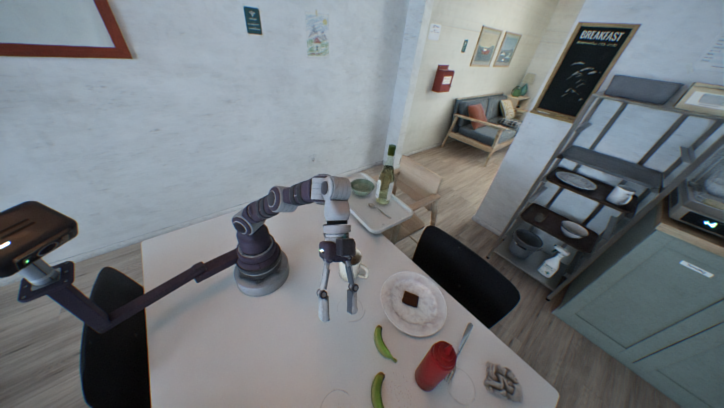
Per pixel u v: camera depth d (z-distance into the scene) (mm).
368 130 2666
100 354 542
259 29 1528
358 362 595
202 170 1749
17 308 1278
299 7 1609
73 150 1275
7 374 1054
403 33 2283
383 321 687
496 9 3032
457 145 4028
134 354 639
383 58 2283
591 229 1626
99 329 479
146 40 1239
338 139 2448
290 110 1949
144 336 710
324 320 333
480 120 3466
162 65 1326
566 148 1449
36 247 311
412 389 560
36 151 1194
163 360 558
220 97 1584
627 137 1360
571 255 1771
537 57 4503
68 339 1185
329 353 605
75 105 1198
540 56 4464
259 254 658
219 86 1549
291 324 654
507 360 633
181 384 526
